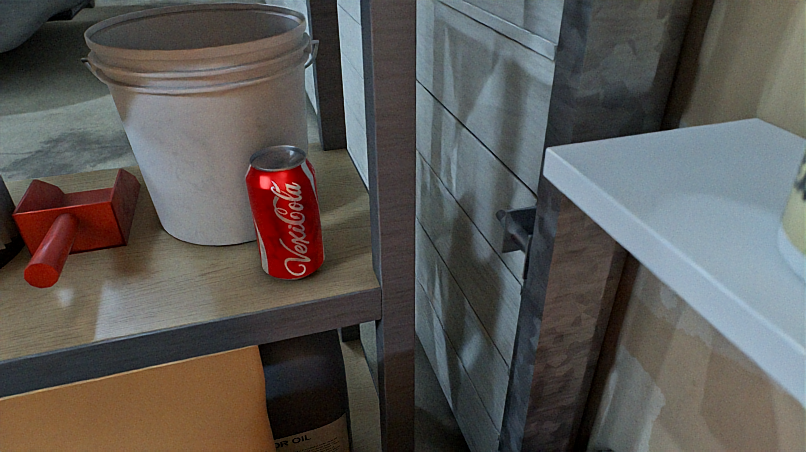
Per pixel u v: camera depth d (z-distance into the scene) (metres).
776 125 0.331
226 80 0.477
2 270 0.544
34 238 0.546
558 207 0.381
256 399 0.421
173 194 0.542
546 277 0.417
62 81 2.600
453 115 0.727
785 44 0.318
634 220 0.243
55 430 0.382
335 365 0.638
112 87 0.499
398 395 0.607
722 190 0.263
